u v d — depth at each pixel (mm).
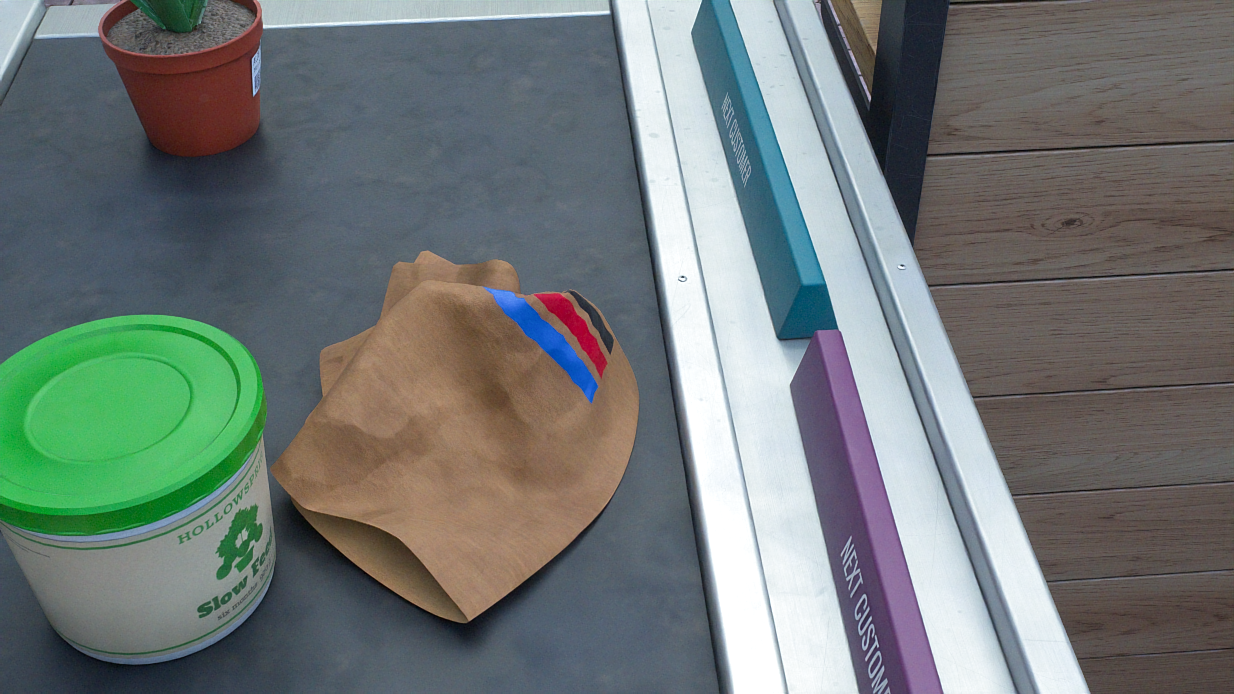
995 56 1012
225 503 621
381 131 1013
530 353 720
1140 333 1185
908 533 725
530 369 722
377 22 1138
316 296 868
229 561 641
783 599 692
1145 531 1339
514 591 689
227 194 953
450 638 668
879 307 866
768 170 909
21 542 607
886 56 1026
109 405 628
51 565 609
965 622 681
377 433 720
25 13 1130
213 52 934
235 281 880
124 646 644
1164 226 1117
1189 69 1031
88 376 643
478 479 730
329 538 706
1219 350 1203
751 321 856
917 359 802
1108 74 1028
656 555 707
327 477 711
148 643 644
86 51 1106
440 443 726
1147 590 1393
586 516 723
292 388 804
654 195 928
